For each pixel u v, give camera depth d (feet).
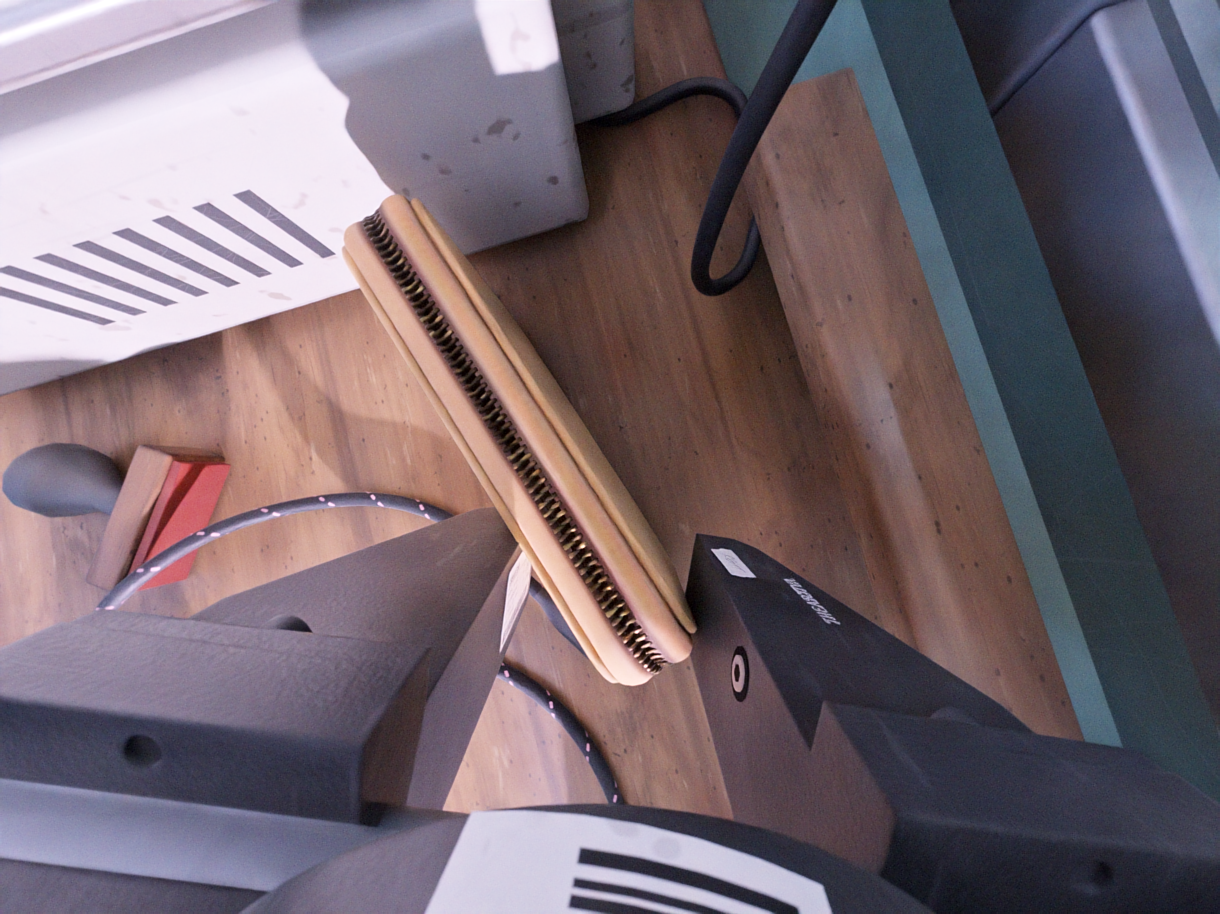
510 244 0.642
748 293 0.616
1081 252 0.330
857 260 0.380
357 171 0.414
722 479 0.601
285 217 0.443
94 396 0.666
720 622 0.287
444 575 0.251
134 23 0.274
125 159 0.346
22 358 0.548
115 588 0.539
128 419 0.660
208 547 0.639
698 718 0.583
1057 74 0.314
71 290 0.461
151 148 0.344
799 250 0.386
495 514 0.364
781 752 0.182
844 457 0.399
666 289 0.623
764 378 0.607
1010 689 0.351
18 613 0.650
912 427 0.369
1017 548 0.357
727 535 0.596
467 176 0.456
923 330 0.373
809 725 0.175
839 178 0.386
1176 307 0.285
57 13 0.262
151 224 0.410
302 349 0.651
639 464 0.610
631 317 0.624
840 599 0.582
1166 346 0.296
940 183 0.334
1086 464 0.284
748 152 0.327
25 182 0.344
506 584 0.284
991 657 0.353
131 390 0.663
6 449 0.669
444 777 0.199
